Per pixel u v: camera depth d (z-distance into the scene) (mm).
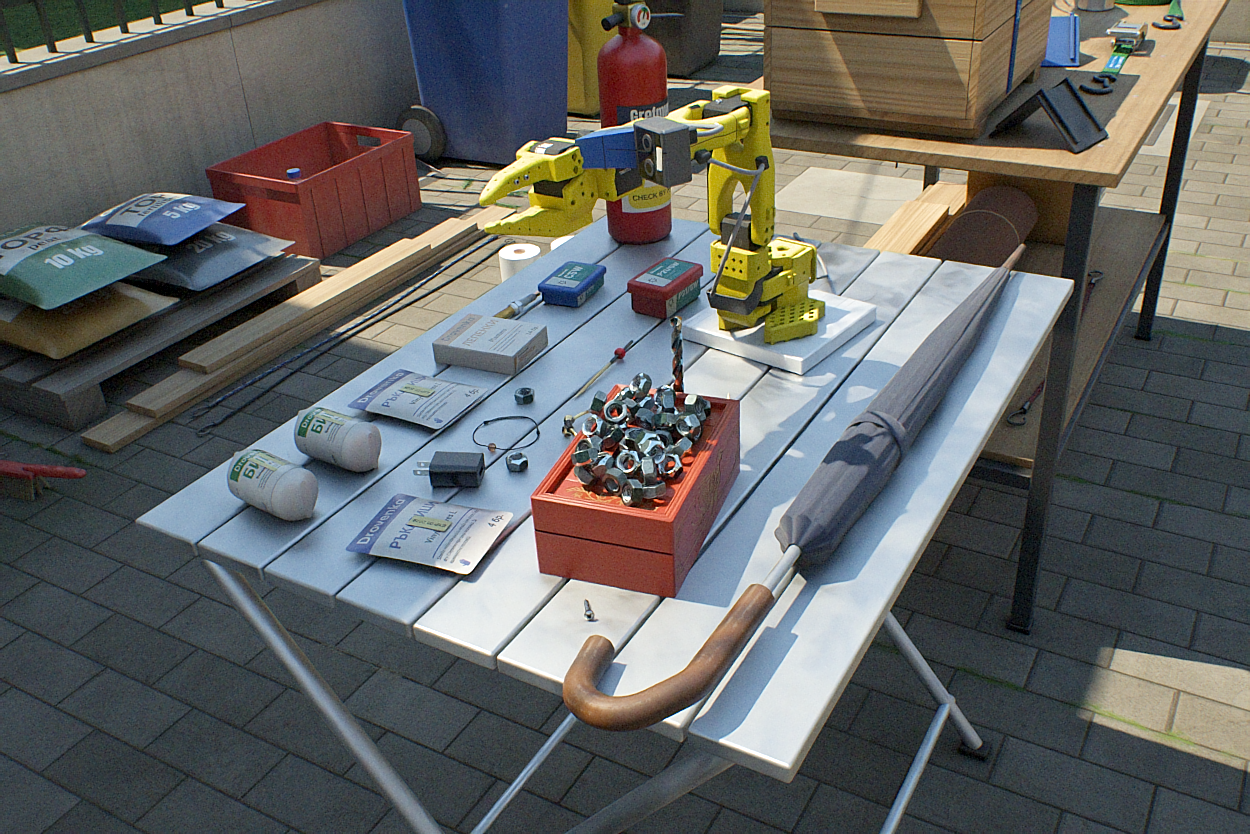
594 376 1148
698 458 889
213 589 2033
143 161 3352
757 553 897
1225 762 1588
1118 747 1620
